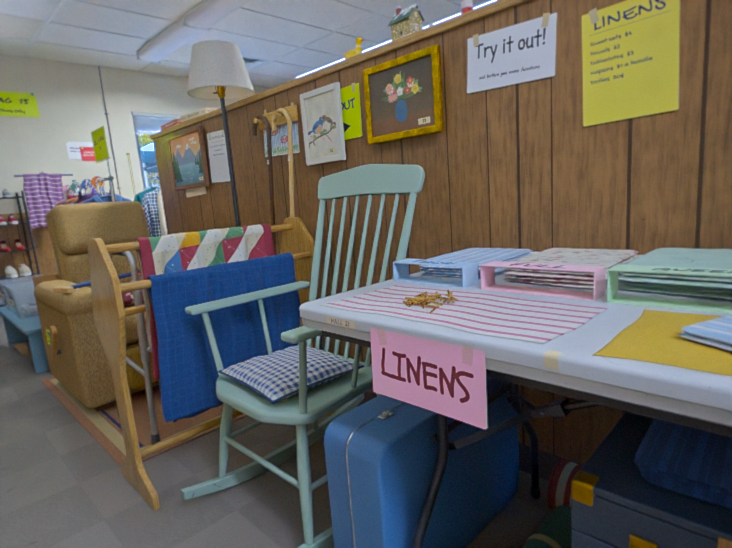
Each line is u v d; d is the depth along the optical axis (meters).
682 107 1.092
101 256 1.431
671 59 1.089
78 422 2.224
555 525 1.180
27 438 2.100
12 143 5.056
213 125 2.624
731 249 1.075
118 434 2.057
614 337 0.663
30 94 5.138
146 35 4.727
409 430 1.046
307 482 1.229
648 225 1.185
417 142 1.649
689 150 1.098
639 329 0.688
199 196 2.898
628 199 1.207
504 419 1.364
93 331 2.191
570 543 1.142
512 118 1.388
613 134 1.205
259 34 4.945
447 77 1.518
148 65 5.696
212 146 2.671
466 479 1.234
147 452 1.637
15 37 4.518
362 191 1.620
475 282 1.101
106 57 5.289
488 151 1.462
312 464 1.718
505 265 1.001
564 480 1.308
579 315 0.781
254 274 1.754
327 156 1.944
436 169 1.612
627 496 0.662
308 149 2.024
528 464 1.557
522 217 1.421
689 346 0.607
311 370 1.356
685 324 0.696
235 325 1.710
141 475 1.564
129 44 4.939
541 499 1.432
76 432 2.122
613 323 0.729
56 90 5.305
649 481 0.682
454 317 0.829
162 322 1.526
